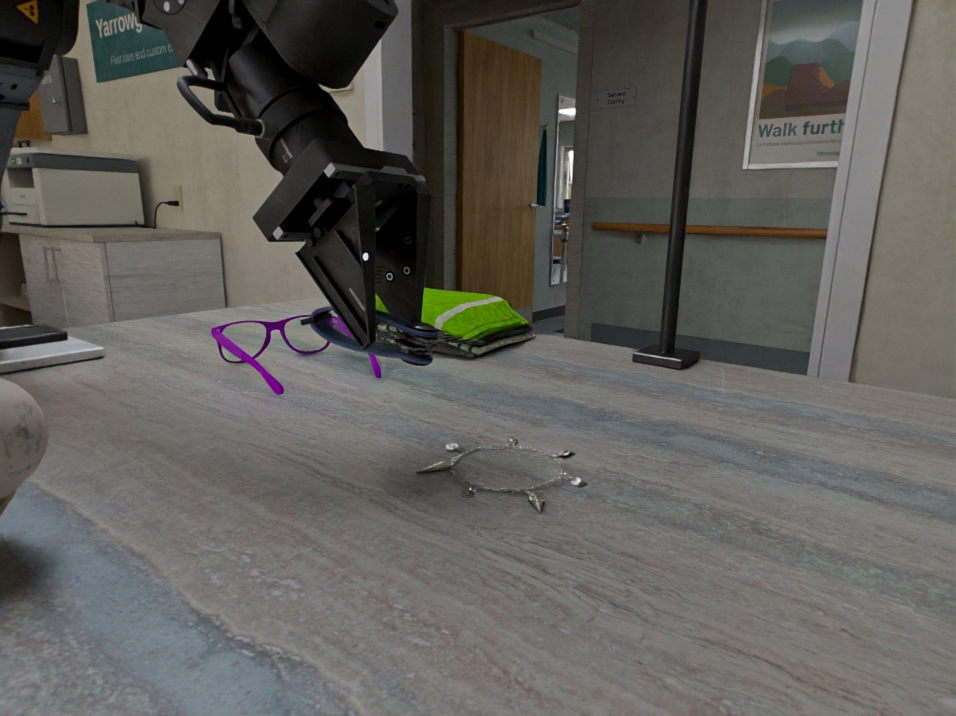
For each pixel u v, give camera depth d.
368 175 0.381
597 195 3.421
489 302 0.822
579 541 0.345
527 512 0.376
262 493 0.395
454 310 0.764
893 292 1.319
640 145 3.231
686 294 3.220
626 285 3.409
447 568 0.317
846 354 1.379
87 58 3.228
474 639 0.266
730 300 3.094
